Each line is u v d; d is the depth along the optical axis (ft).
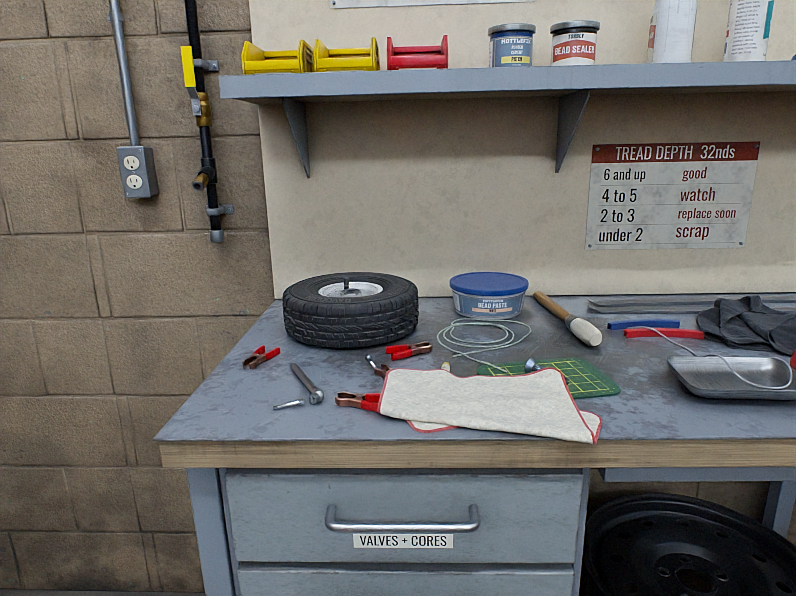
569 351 2.918
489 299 3.383
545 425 2.134
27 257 4.074
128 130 3.689
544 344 3.026
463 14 3.442
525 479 2.195
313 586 2.385
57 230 4.007
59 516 4.734
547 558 2.300
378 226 3.843
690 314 3.472
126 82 3.599
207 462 2.179
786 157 3.616
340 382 2.608
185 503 4.647
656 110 3.563
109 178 3.885
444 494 2.228
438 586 2.361
